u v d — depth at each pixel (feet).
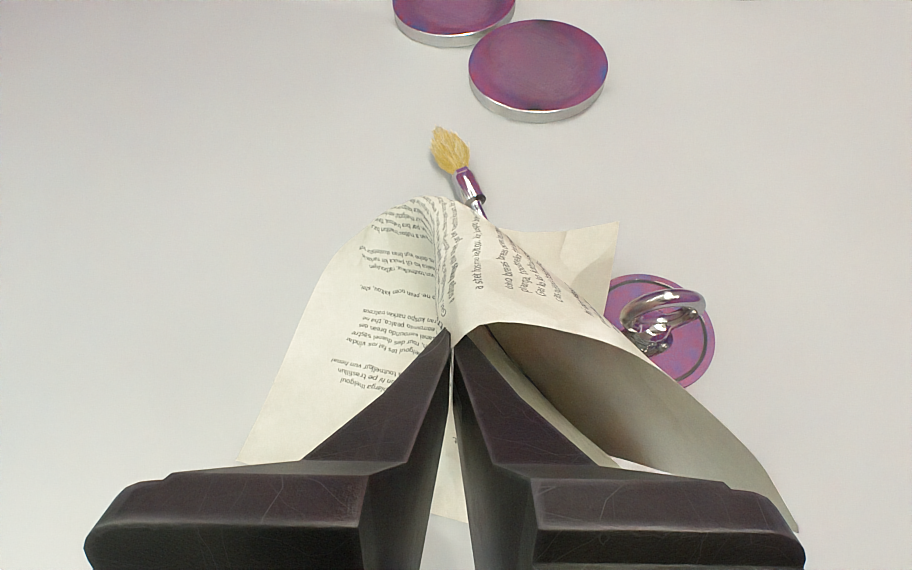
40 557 0.714
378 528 0.190
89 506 0.744
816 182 0.948
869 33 1.134
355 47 1.211
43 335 0.884
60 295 0.922
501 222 0.944
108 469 0.768
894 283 0.841
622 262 0.889
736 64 1.110
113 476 0.762
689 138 1.017
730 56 1.124
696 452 0.494
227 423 0.791
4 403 0.828
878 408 0.747
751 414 0.753
